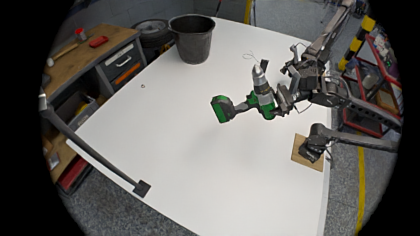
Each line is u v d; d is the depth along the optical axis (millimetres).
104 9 1491
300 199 654
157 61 1223
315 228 580
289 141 833
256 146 808
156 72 1139
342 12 771
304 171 733
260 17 3935
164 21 1856
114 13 1620
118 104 939
